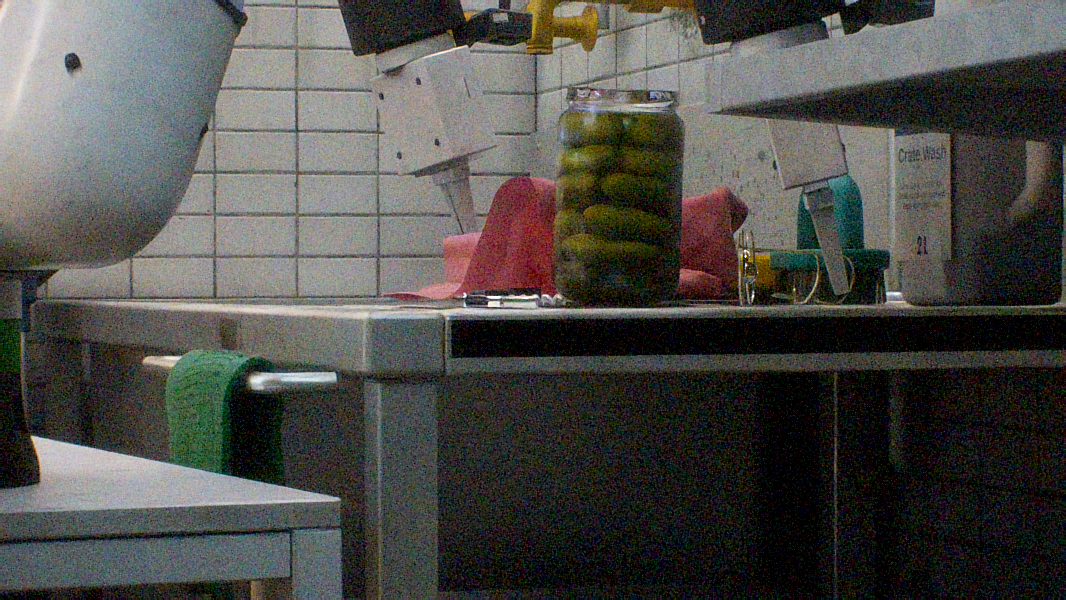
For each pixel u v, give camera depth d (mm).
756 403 2437
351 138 3317
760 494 2446
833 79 1491
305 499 1468
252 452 1808
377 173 3327
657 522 2411
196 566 1443
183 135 1427
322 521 1471
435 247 3349
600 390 2391
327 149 3308
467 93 2303
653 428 2407
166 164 1417
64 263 1426
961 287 1878
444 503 2351
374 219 3326
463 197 2345
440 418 2348
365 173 3322
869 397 2390
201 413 1836
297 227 3297
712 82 1663
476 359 1677
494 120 3372
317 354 1776
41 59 1400
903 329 1764
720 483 2427
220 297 3268
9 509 1401
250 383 1727
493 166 3371
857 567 2386
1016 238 1883
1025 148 1885
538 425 2375
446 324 1672
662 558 2413
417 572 1677
